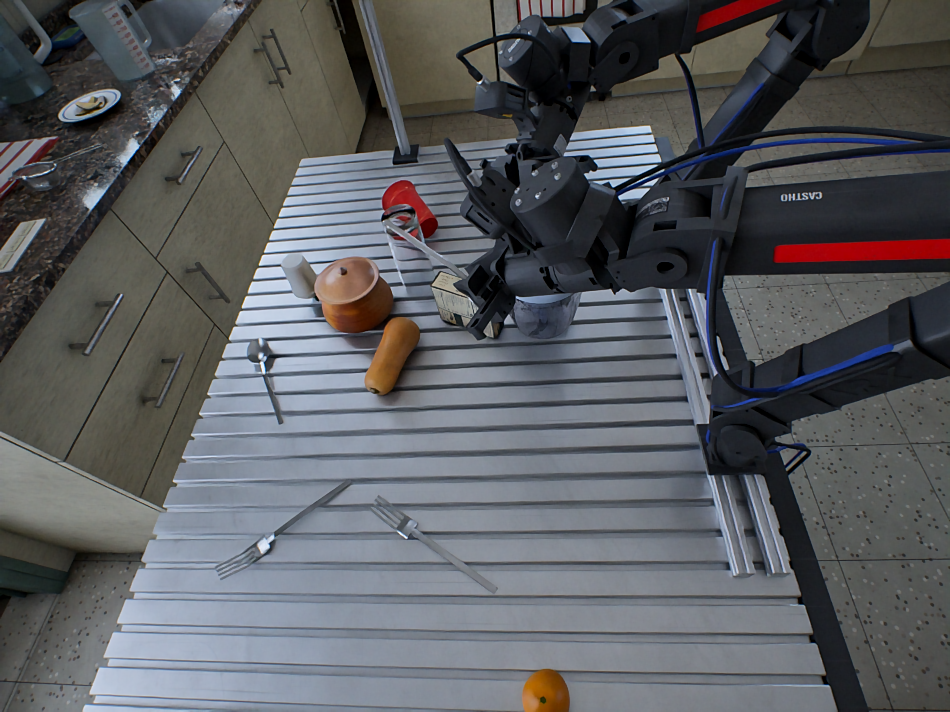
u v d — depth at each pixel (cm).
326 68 200.0
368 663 54.8
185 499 69.2
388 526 63.6
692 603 55.5
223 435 75.2
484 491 64.8
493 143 112.0
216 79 127.0
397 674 54.9
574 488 63.6
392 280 89.9
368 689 53.4
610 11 52.1
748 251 34.2
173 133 110.5
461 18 216.6
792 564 55.8
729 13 51.0
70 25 141.7
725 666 50.8
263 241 146.4
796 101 229.2
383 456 70.8
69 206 87.4
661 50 52.8
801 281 167.4
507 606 56.5
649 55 52.6
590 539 59.7
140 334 98.6
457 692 52.3
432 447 69.4
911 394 139.2
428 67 234.3
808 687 48.9
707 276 36.4
